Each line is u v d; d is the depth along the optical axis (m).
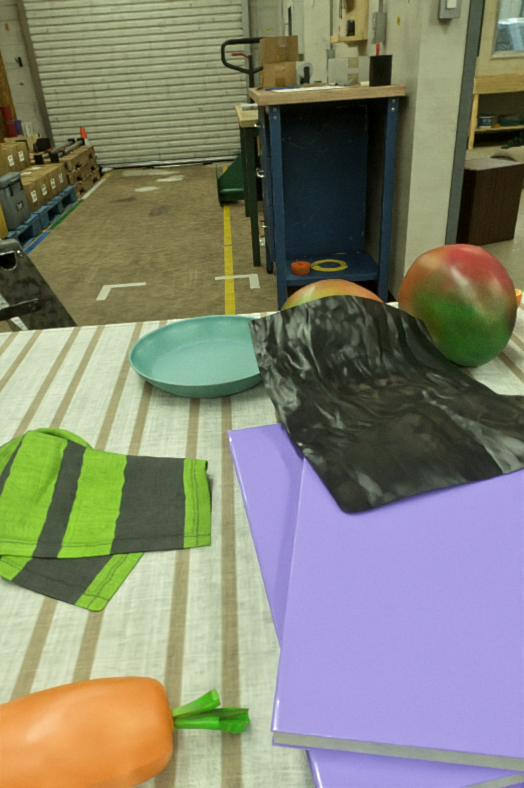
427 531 0.272
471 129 6.887
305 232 2.734
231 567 0.321
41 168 5.207
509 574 0.247
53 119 7.042
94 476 0.385
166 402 0.485
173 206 5.109
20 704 0.214
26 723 0.206
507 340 0.466
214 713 0.232
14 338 0.626
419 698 0.202
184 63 6.835
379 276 2.496
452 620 0.229
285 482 0.324
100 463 0.391
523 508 0.282
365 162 2.591
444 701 0.200
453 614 0.231
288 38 2.591
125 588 0.312
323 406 0.366
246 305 2.886
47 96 6.916
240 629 0.285
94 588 0.312
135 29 6.636
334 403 0.371
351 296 0.432
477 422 0.337
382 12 2.363
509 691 0.202
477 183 3.302
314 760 0.195
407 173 2.243
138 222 4.642
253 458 0.346
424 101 2.073
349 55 3.089
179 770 0.229
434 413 0.346
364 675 0.210
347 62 2.449
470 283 0.458
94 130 7.129
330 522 0.281
